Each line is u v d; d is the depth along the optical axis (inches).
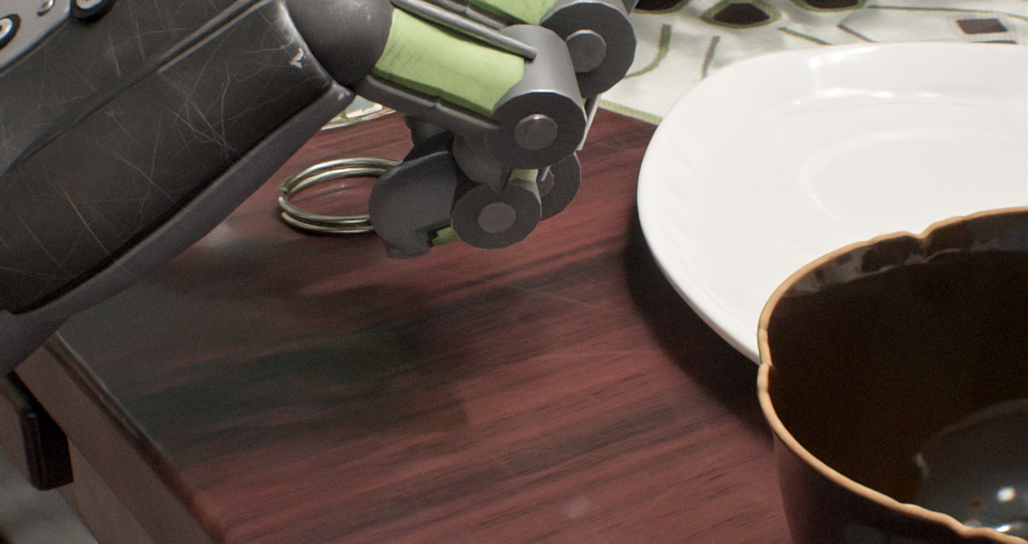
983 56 17.64
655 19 20.07
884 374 10.94
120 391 14.22
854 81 17.71
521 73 11.86
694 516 12.58
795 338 10.35
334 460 13.32
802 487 9.23
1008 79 17.53
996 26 19.60
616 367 14.22
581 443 13.37
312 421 13.76
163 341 14.83
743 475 12.96
